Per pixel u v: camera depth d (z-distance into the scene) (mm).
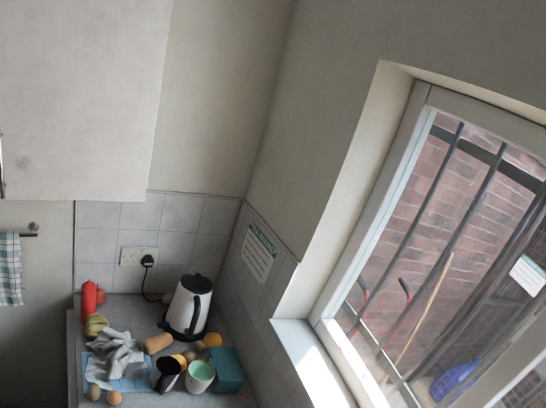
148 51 595
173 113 960
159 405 1084
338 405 811
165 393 1119
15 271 1258
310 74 718
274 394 1025
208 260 1379
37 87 633
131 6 523
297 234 897
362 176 699
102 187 822
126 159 774
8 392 1915
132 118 703
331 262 896
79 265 1345
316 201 798
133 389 1118
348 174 696
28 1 498
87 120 699
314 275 928
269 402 1052
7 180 782
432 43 354
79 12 526
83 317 1304
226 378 1071
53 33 553
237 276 1271
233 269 1301
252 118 973
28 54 579
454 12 287
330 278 927
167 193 1156
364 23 488
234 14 732
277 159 950
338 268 889
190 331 1186
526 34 195
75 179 801
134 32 564
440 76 376
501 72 255
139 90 657
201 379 1146
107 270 1375
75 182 806
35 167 767
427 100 491
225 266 1371
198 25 761
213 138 1024
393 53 447
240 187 1159
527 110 257
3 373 1790
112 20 543
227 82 888
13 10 507
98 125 709
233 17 739
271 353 1047
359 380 811
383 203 697
